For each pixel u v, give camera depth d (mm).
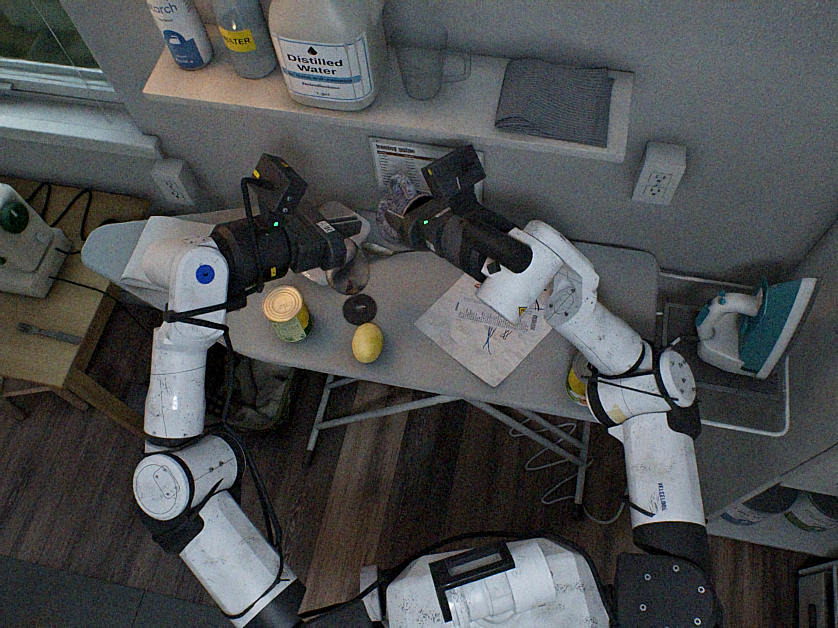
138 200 1778
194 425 862
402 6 1088
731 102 1118
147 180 1725
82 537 2134
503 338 1360
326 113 1100
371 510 2126
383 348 1365
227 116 1429
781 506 1772
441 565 739
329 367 1354
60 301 1656
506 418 1896
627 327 921
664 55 1065
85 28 1284
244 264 860
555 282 917
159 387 844
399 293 1418
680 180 1310
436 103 1097
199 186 1693
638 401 927
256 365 2149
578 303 872
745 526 1936
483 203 1510
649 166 1220
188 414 852
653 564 819
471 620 735
